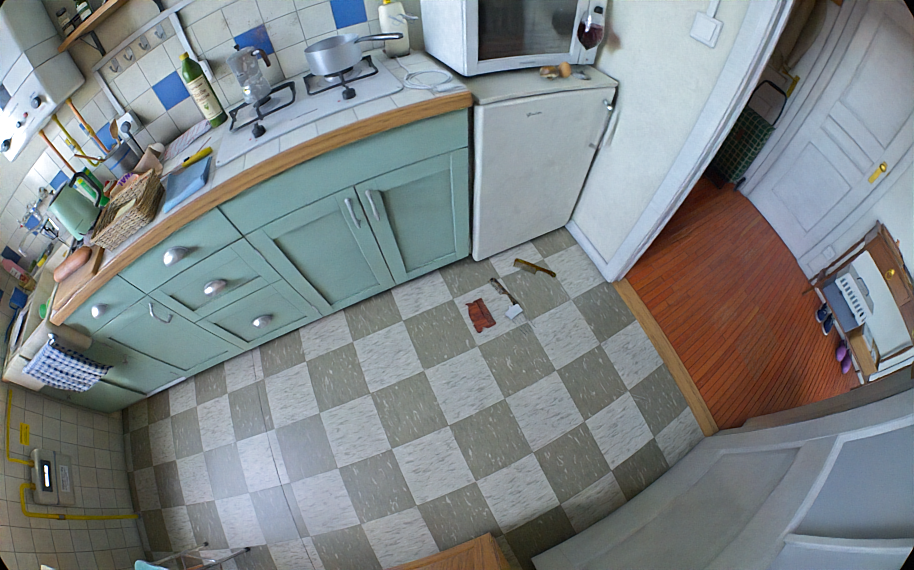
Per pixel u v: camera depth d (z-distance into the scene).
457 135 0.766
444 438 1.052
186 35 0.491
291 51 0.750
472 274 1.402
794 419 0.532
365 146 0.673
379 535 0.858
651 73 0.657
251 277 0.838
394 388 1.156
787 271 1.313
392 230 0.988
